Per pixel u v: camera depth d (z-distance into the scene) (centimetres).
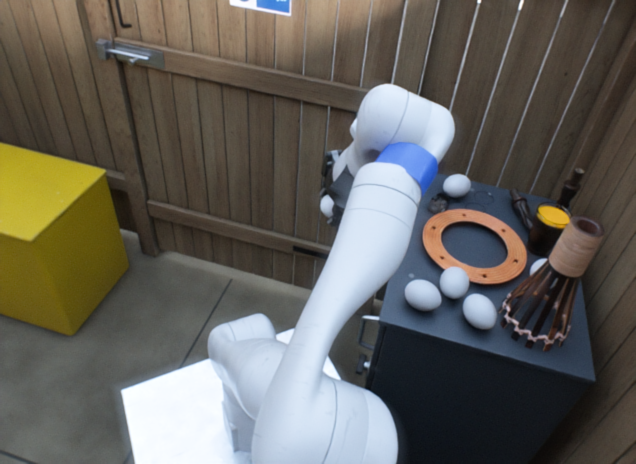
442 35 150.4
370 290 44.6
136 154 206.3
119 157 220.8
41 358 199.5
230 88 175.5
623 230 118.3
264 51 163.2
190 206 218.7
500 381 107.4
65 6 180.7
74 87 203.1
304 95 166.3
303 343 41.5
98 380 194.5
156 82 182.8
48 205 183.6
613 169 133.6
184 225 227.6
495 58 150.3
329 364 112.9
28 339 205.4
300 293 235.5
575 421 119.0
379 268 44.8
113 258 223.5
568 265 91.5
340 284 43.4
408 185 48.1
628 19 134.5
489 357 103.6
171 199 219.3
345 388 41.5
